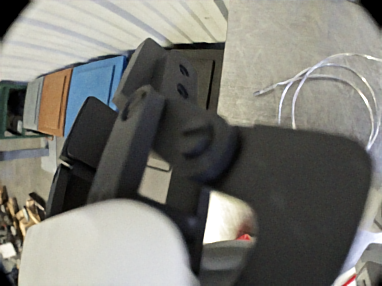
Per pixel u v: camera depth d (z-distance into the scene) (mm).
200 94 596
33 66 900
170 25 527
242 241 51
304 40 240
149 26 546
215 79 584
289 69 257
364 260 85
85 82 806
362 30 190
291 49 251
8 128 1723
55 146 1983
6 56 583
